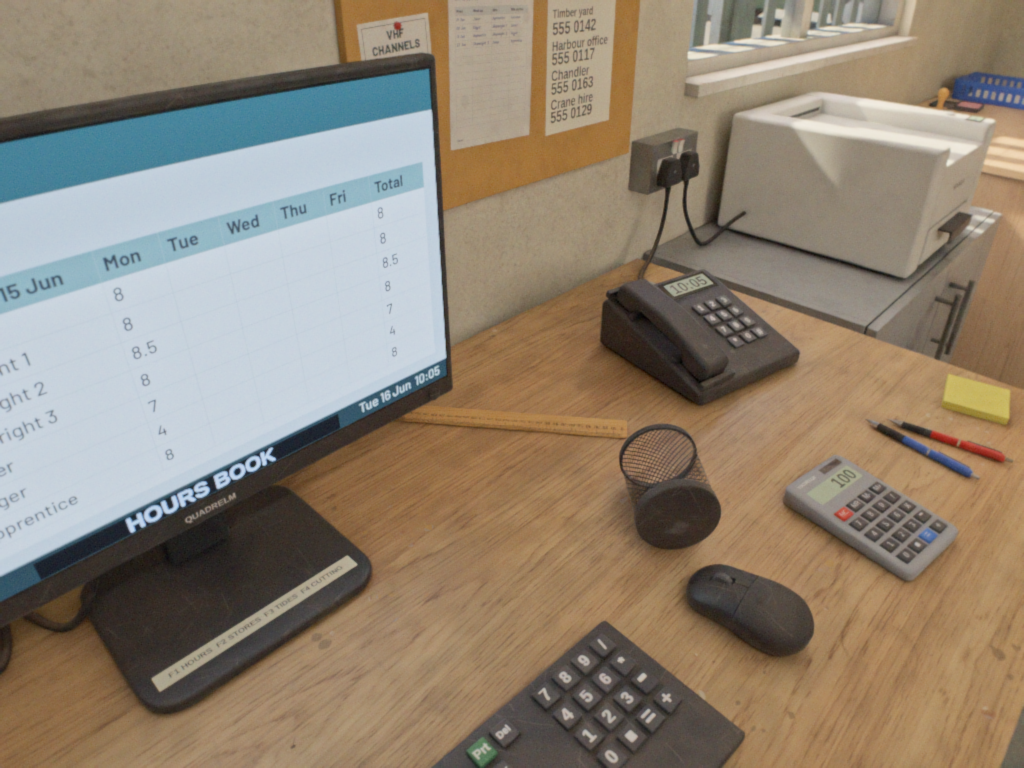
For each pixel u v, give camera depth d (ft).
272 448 1.971
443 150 2.965
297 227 1.773
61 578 1.655
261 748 1.693
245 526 2.294
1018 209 5.384
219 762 1.660
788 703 1.789
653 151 3.917
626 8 3.454
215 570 2.132
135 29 2.020
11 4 1.782
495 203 3.382
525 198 3.521
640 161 3.991
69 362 1.490
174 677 1.813
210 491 1.873
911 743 1.685
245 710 1.779
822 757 1.663
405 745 1.704
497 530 2.334
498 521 2.370
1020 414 2.872
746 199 4.601
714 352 2.916
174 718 1.756
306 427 2.034
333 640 1.966
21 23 1.814
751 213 4.614
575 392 3.033
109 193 1.425
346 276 1.939
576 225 3.901
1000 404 2.877
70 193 1.372
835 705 1.780
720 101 4.508
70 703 1.784
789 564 2.195
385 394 2.214
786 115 4.642
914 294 3.980
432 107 1.936
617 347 3.257
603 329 3.306
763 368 3.064
